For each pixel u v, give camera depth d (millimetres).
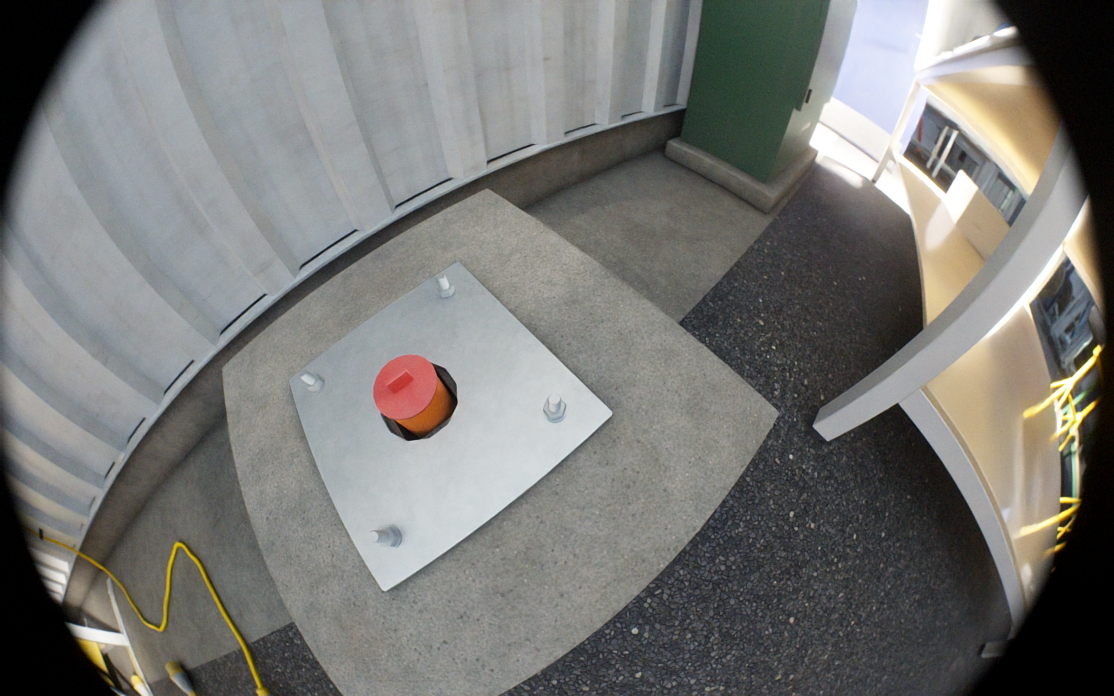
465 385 320
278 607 260
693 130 777
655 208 715
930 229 386
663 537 238
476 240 454
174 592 191
